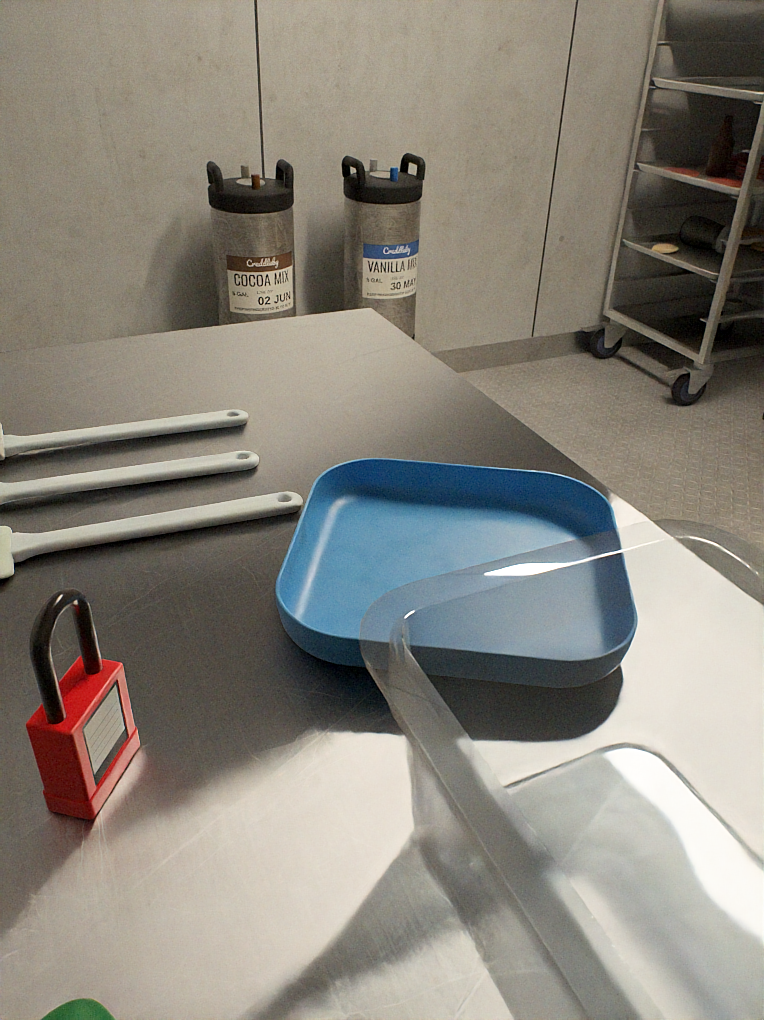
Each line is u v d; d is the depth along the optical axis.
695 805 0.326
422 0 2.236
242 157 2.243
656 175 2.853
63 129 2.031
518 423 0.617
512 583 0.444
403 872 0.297
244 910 0.283
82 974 0.263
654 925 0.283
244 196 1.992
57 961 0.266
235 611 0.420
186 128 2.147
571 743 0.351
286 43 2.146
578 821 0.318
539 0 2.372
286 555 0.419
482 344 2.898
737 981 0.267
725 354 2.631
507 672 0.367
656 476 2.313
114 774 0.323
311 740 0.349
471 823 0.316
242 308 2.146
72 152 2.064
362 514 0.499
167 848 0.303
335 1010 0.256
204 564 0.454
